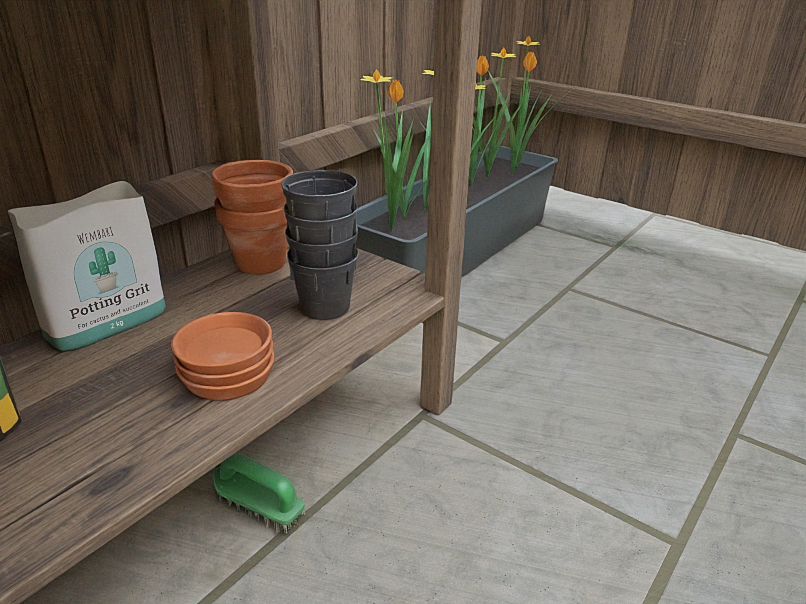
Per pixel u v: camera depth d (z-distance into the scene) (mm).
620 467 1095
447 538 963
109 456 744
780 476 1088
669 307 1554
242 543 945
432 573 911
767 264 1766
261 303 1043
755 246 1863
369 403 1223
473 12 875
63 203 898
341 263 961
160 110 1130
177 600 865
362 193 1649
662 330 1468
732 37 1615
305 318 1008
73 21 964
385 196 1604
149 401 829
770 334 1462
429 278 1077
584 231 1924
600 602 878
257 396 843
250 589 882
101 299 918
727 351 1401
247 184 1135
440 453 1115
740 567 931
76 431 779
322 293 974
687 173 1805
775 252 1832
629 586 900
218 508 1000
